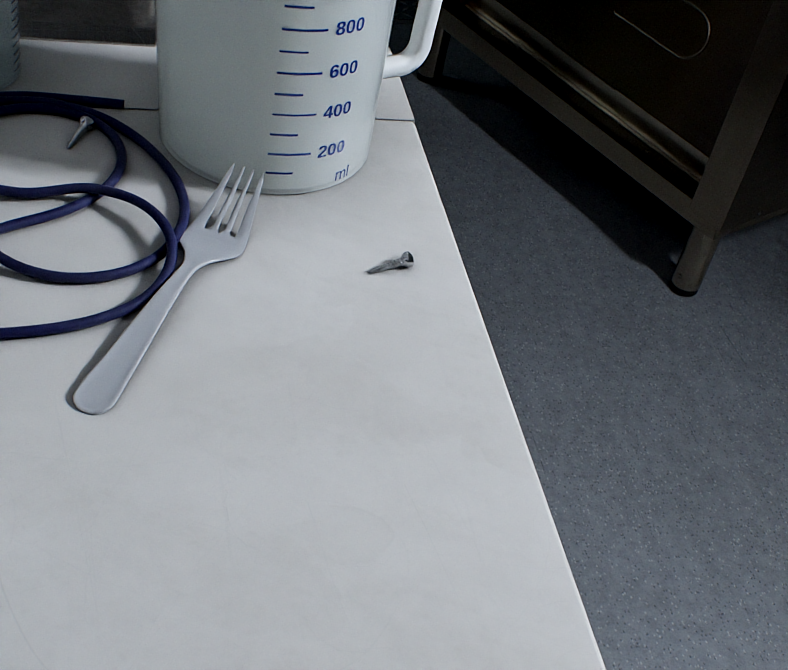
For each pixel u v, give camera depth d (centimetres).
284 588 44.8
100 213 58.9
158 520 46.1
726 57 192.9
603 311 206.1
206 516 46.6
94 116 63.9
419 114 242.3
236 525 46.5
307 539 46.6
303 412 51.4
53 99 64.4
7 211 57.9
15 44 64.4
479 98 250.5
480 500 49.5
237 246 58.6
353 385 53.1
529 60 226.8
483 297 203.7
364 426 51.4
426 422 52.2
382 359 54.6
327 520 47.4
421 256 60.5
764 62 181.2
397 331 56.2
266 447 49.7
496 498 49.7
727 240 227.4
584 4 211.4
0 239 56.4
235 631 43.1
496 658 44.1
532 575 47.1
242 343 53.9
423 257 60.5
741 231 230.3
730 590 166.4
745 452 186.6
